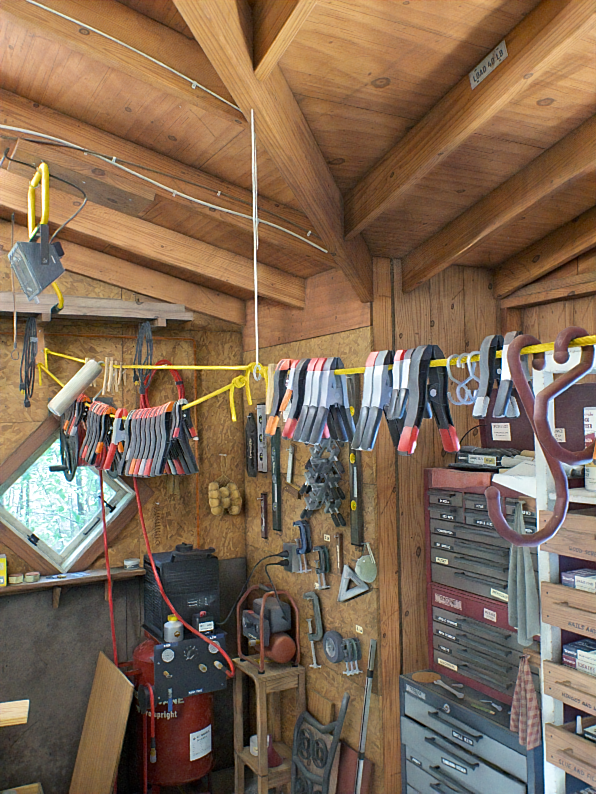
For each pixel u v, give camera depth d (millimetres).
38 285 2101
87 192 2327
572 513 2147
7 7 1508
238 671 3457
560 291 2935
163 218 2933
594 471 2112
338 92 1888
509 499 2490
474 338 3151
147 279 3673
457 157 2278
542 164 2319
